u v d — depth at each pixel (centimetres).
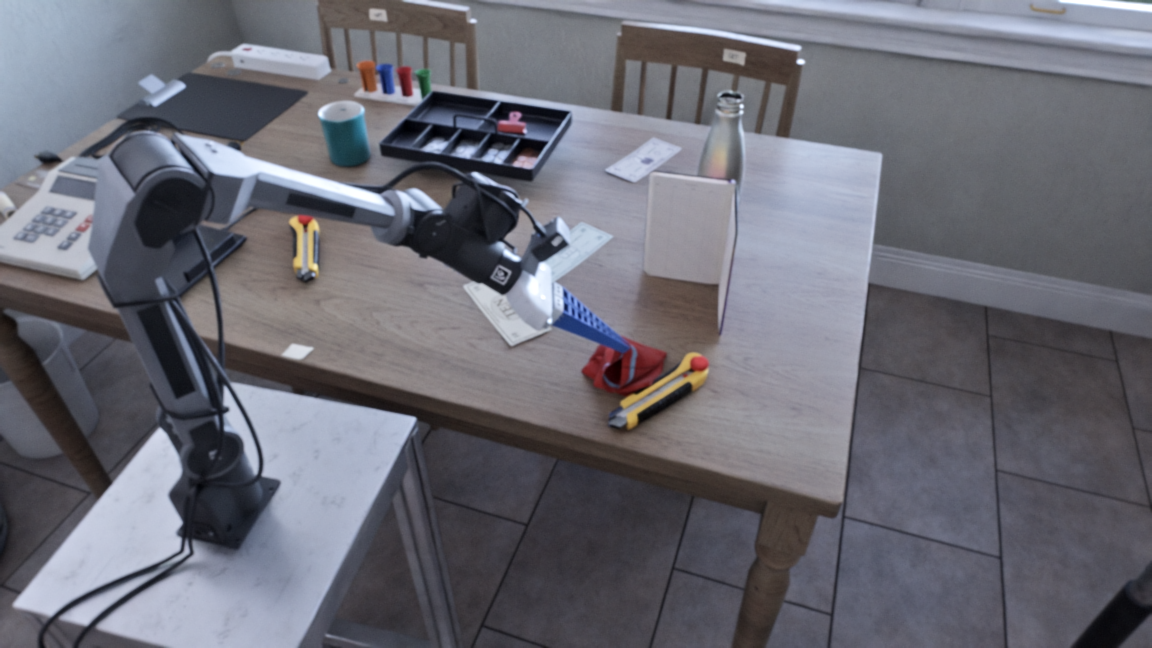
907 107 205.1
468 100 156.3
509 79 238.5
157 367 72.8
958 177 212.4
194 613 80.7
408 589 165.6
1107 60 181.9
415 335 112.9
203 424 77.4
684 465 95.9
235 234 129.2
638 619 160.5
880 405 203.6
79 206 130.5
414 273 123.6
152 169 62.6
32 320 189.9
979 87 196.2
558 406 102.6
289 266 125.0
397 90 170.1
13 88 191.8
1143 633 157.5
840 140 216.7
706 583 166.4
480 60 237.6
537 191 141.0
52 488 185.1
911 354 217.6
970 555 171.0
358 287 121.0
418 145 143.9
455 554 171.8
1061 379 210.2
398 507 108.2
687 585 166.1
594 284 121.3
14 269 124.8
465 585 166.3
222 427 74.1
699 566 169.4
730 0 198.3
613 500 182.1
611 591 165.1
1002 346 219.8
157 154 64.3
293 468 94.5
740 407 102.4
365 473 93.9
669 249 118.5
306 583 83.2
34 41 194.2
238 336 112.9
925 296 236.1
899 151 213.2
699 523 177.4
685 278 121.3
